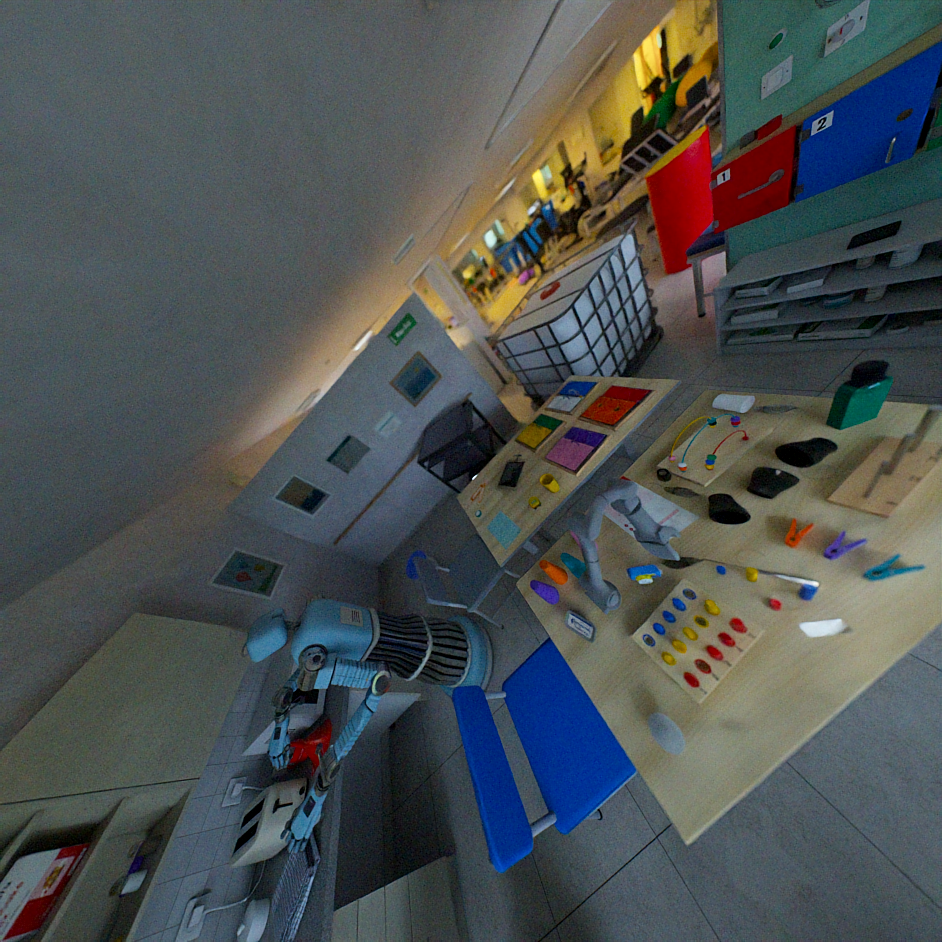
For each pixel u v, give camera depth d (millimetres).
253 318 1089
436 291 5717
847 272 1182
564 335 1771
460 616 1744
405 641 1269
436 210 2416
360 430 2437
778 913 683
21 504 760
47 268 429
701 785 535
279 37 464
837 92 922
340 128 734
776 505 707
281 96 539
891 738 715
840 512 623
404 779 1541
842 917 634
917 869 613
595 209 5207
